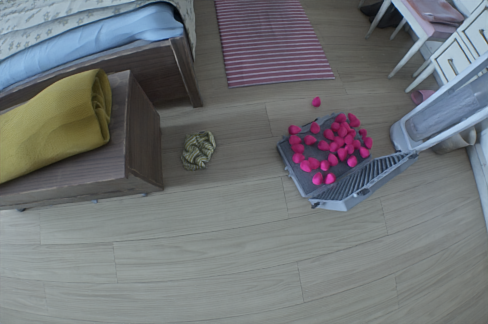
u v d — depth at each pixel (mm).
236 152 1013
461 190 974
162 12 620
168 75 817
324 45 1225
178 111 1070
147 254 872
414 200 957
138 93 702
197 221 921
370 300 821
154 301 813
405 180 988
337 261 877
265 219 929
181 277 849
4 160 432
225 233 909
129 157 581
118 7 606
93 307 784
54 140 453
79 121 461
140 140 681
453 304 785
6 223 865
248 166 995
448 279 830
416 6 771
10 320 700
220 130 1043
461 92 634
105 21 622
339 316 803
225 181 974
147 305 806
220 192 959
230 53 1174
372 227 920
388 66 1203
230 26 1242
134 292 819
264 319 804
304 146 969
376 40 1269
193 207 938
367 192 595
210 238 902
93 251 862
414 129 858
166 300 817
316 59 1178
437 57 814
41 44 604
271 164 1000
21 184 498
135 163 617
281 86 1123
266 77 1129
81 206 920
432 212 938
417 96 1117
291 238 907
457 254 867
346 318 799
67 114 438
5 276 775
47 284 794
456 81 636
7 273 782
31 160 453
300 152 927
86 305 783
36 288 780
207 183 970
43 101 427
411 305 802
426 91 1084
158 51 685
